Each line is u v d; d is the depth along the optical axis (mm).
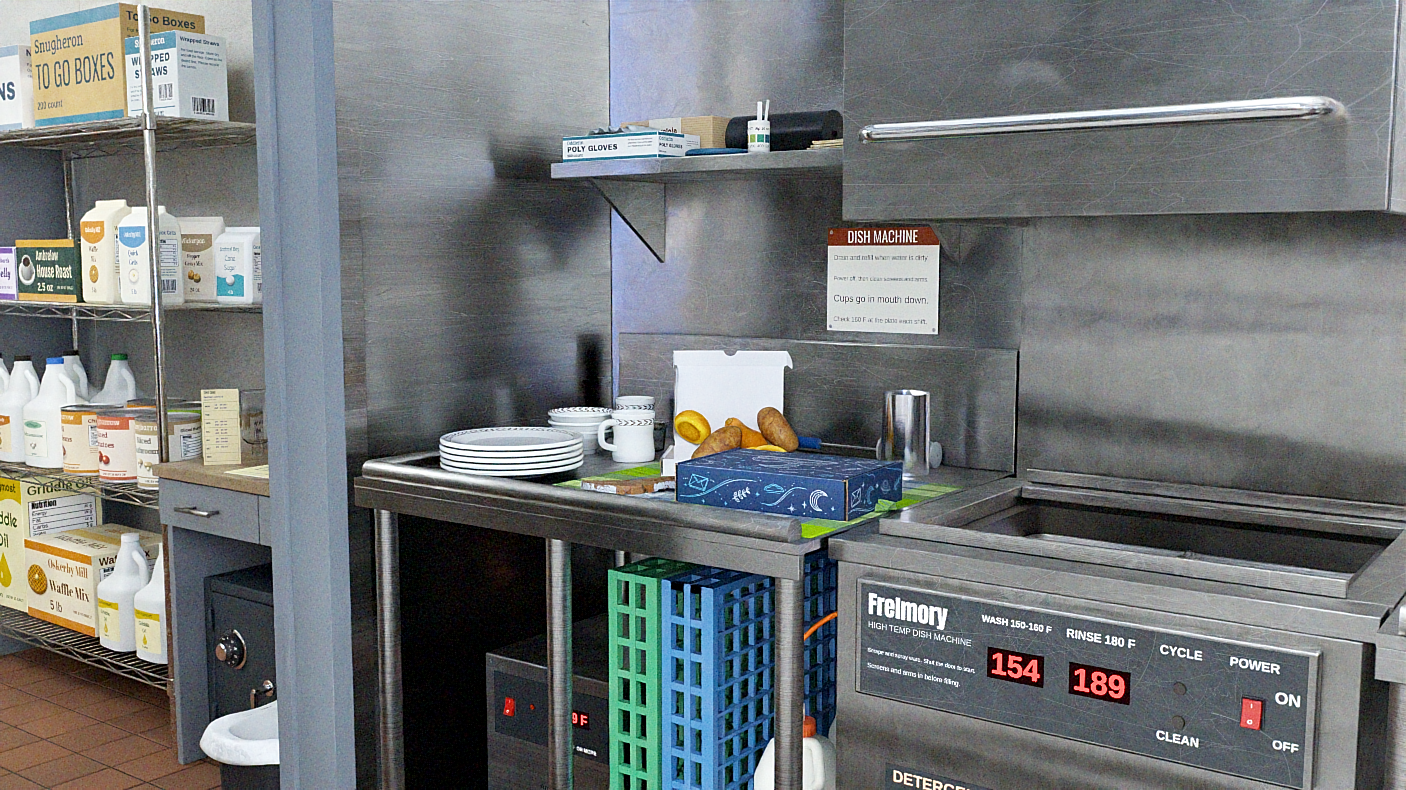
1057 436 2258
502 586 2719
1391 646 1358
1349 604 1476
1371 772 1531
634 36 2837
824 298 2616
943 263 2458
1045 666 1631
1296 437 2032
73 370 3989
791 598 1821
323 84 2277
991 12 1618
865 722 1816
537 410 2770
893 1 1695
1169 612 1556
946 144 1669
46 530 3911
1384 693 1572
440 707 2600
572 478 2305
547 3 2716
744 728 2122
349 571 2391
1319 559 1960
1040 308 2256
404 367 2470
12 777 3169
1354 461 1987
